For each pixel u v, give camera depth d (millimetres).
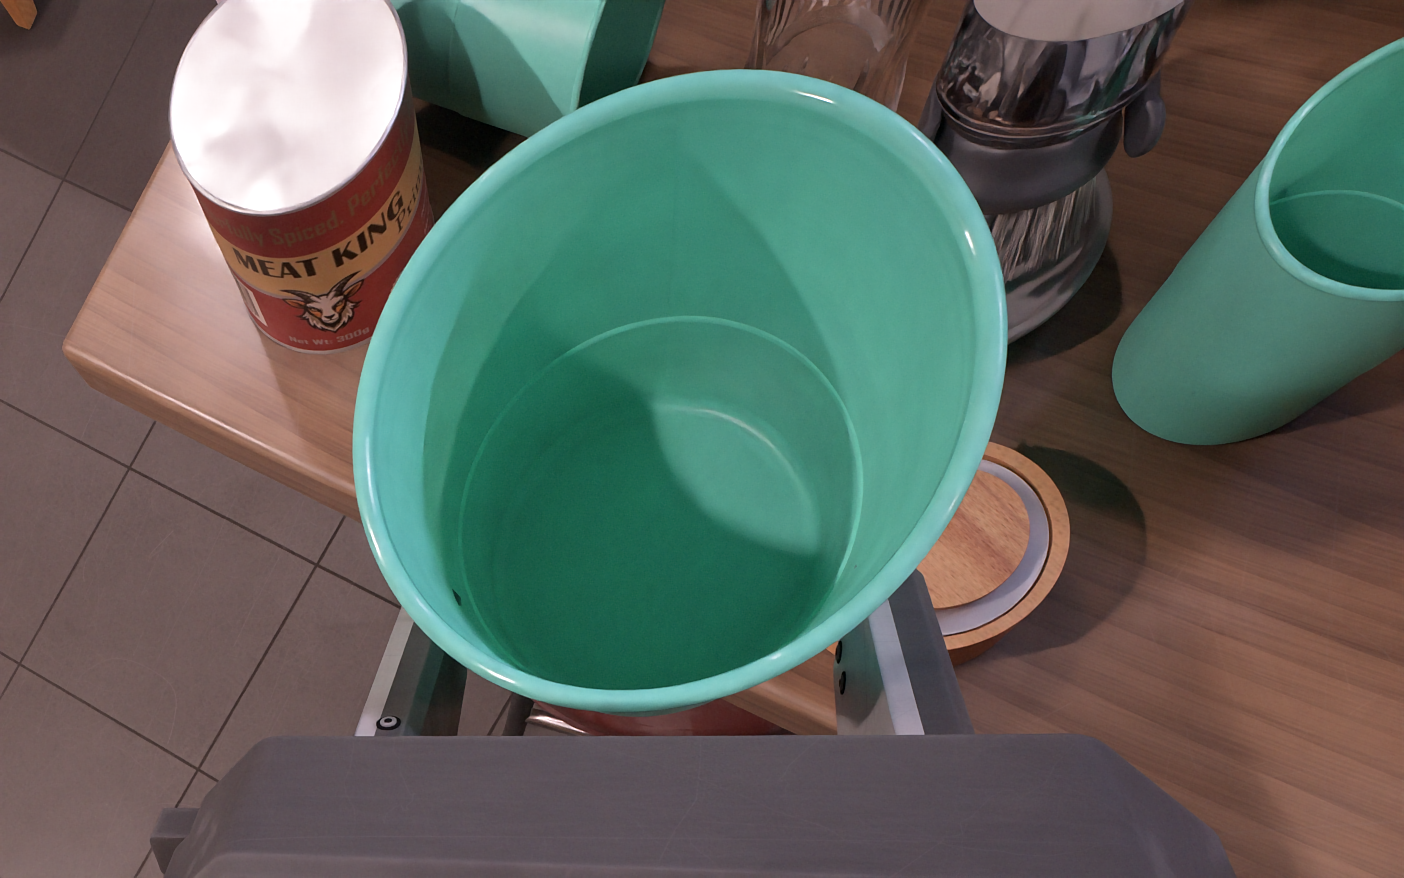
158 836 158
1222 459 439
